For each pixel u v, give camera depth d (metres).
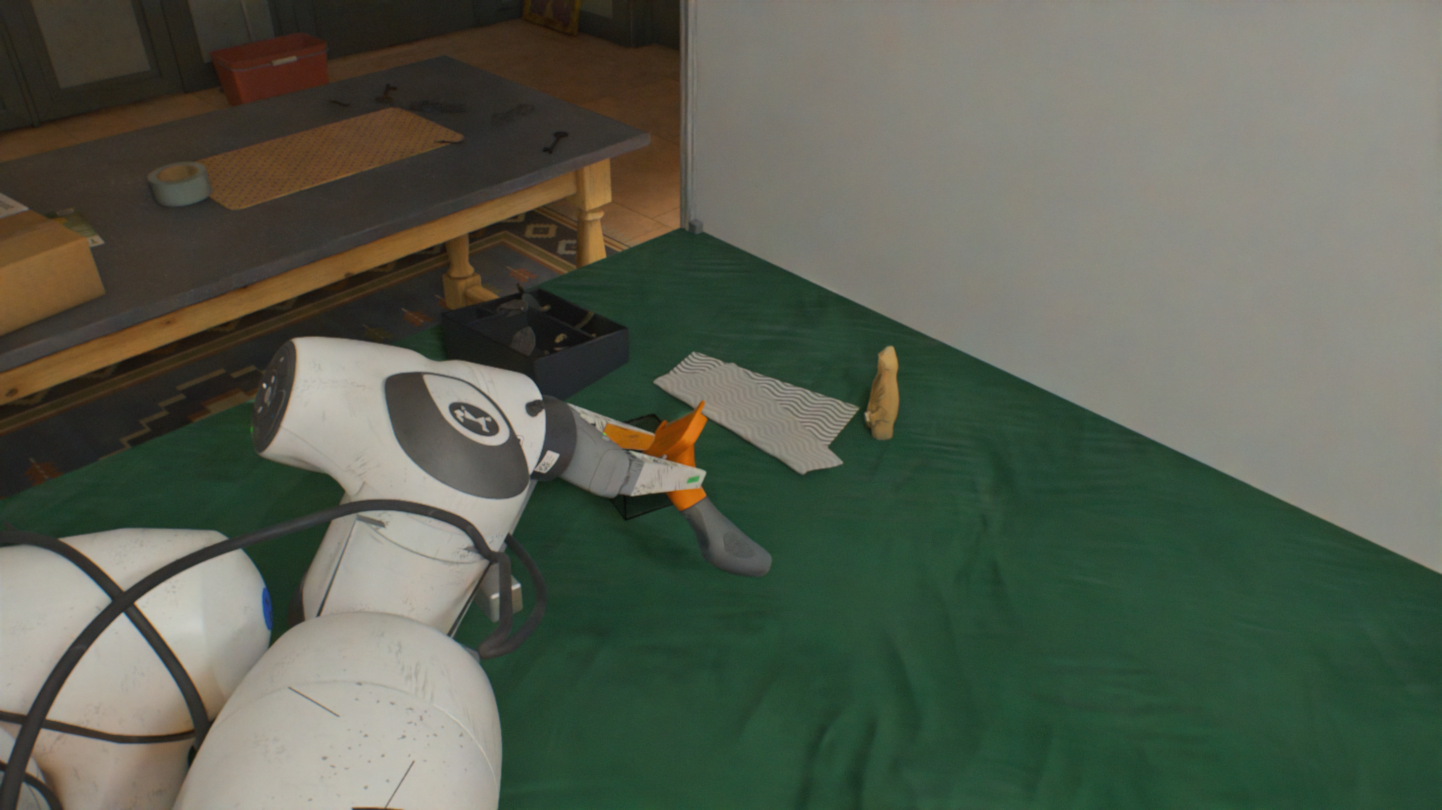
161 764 0.557
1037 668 1.026
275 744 0.340
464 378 0.695
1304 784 0.924
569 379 1.374
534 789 0.905
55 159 2.330
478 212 2.380
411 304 3.384
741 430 1.317
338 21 5.388
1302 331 1.151
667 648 1.038
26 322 1.746
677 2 5.543
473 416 0.616
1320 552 1.171
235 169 2.293
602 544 1.159
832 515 1.207
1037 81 1.259
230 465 1.260
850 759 0.936
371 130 2.499
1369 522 1.181
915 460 1.294
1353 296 1.100
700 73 1.664
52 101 4.595
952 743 0.952
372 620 0.409
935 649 1.044
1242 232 1.156
